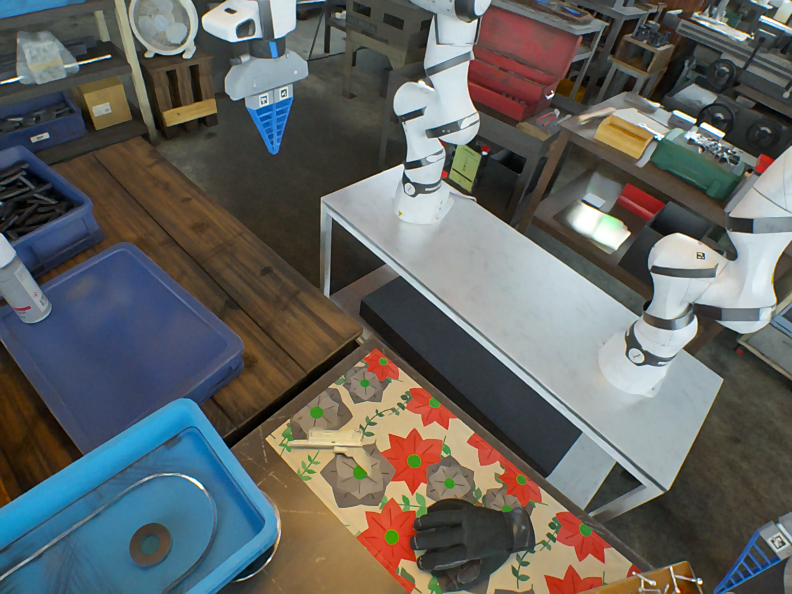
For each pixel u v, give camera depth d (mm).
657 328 882
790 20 2729
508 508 829
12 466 750
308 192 2450
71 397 765
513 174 2187
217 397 911
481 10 822
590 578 755
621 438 922
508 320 1115
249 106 652
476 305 1136
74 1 1844
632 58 2916
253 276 1154
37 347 822
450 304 1127
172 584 587
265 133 698
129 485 677
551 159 1742
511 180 2214
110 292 938
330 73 3634
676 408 992
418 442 901
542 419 1387
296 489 807
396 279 1728
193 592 525
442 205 1395
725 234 2132
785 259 1279
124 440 646
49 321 866
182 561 616
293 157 2675
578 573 759
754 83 2618
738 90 2526
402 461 869
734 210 726
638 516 1443
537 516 824
